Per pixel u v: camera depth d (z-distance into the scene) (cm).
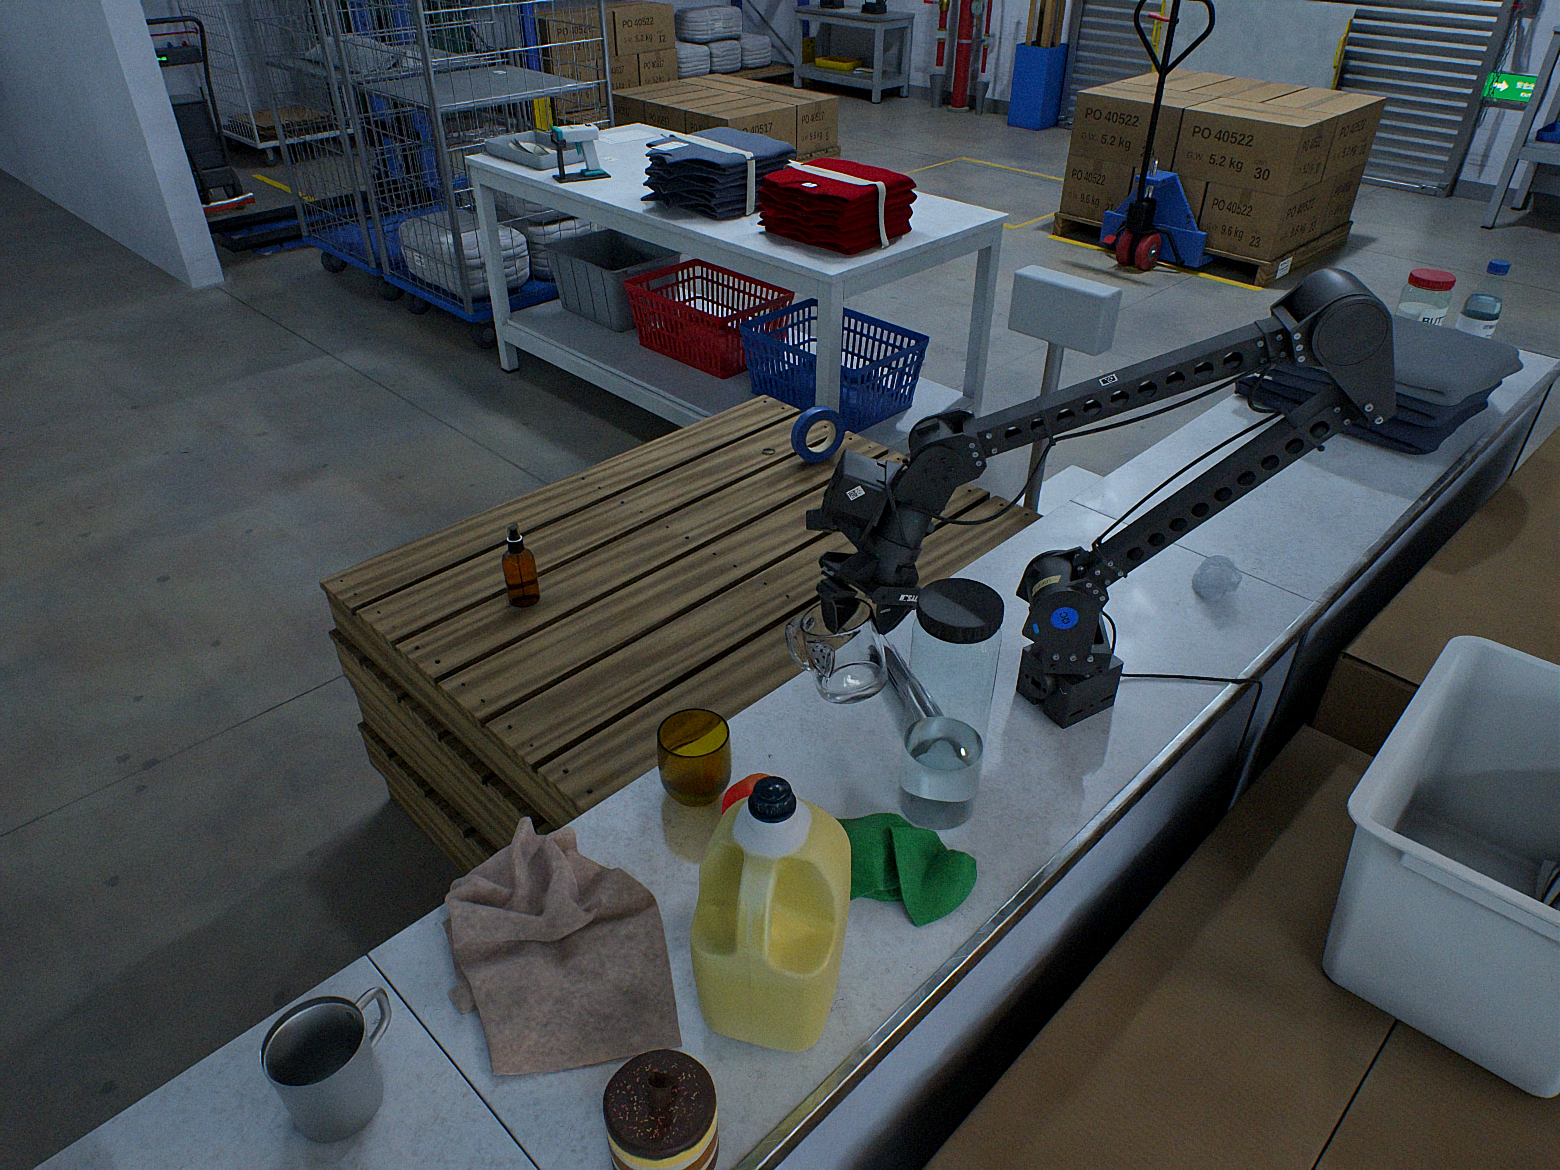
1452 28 609.5
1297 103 516.2
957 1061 115.2
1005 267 536.8
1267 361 102.2
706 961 85.5
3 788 241.2
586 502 229.4
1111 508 167.1
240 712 262.3
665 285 397.3
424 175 587.1
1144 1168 98.9
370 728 223.0
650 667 183.7
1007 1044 127.3
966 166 702.8
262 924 211.2
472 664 186.1
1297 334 98.6
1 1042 190.4
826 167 307.4
